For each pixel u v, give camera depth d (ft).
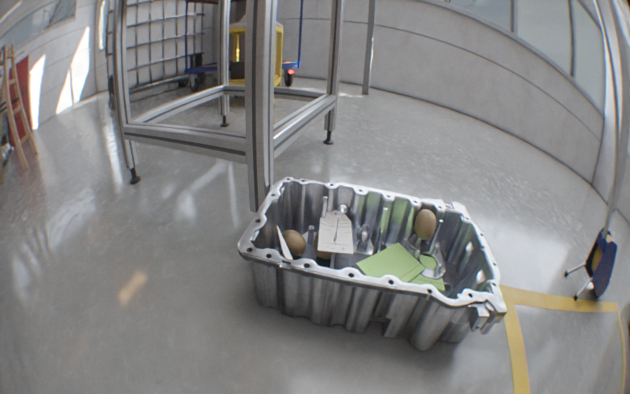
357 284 0.963
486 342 1.025
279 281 1.101
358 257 1.586
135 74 6.011
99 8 10.646
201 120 3.975
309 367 1.006
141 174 2.338
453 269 1.431
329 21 7.913
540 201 2.566
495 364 0.895
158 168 2.464
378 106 5.673
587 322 0.762
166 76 6.984
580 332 0.744
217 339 1.065
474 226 1.292
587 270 1.072
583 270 1.283
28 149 3.912
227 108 3.579
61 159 2.774
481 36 5.997
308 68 9.021
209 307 1.208
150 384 0.778
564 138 5.574
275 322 1.191
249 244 1.086
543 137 6.212
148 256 1.423
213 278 1.373
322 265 1.515
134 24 5.104
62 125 5.625
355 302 1.047
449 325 1.012
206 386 0.859
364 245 1.580
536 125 6.219
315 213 1.665
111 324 0.948
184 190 2.123
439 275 1.299
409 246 1.489
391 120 4.667
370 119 4.513
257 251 1.056
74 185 2.062
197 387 0.844
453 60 6.906
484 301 0.853
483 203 2.317
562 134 5.581
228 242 1.636
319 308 1.118
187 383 0.846
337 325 1.199
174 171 2.416
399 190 2.375
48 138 4.406
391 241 1.652
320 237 1.396
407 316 1.023
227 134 1.535
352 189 1.560
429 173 2.784
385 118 4.736
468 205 2.252
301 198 1.590
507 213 2.186
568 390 0.457
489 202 2.350
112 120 4.604
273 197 1.405
